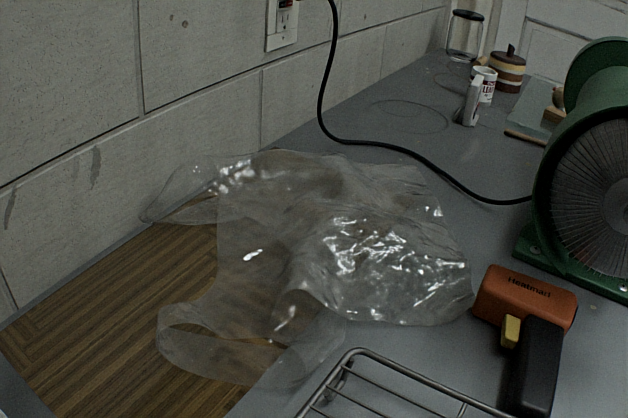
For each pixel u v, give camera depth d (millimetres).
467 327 423
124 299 416
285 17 601
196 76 514
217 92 557
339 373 374
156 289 431
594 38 1693
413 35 1055
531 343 362
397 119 792
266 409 341
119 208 485
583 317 436
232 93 582
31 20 310
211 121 568
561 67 1855
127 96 438
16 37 304
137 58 429
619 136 313
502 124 827
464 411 321
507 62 943
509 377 375
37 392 318
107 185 458
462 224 557
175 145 528
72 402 318
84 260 463
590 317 436
